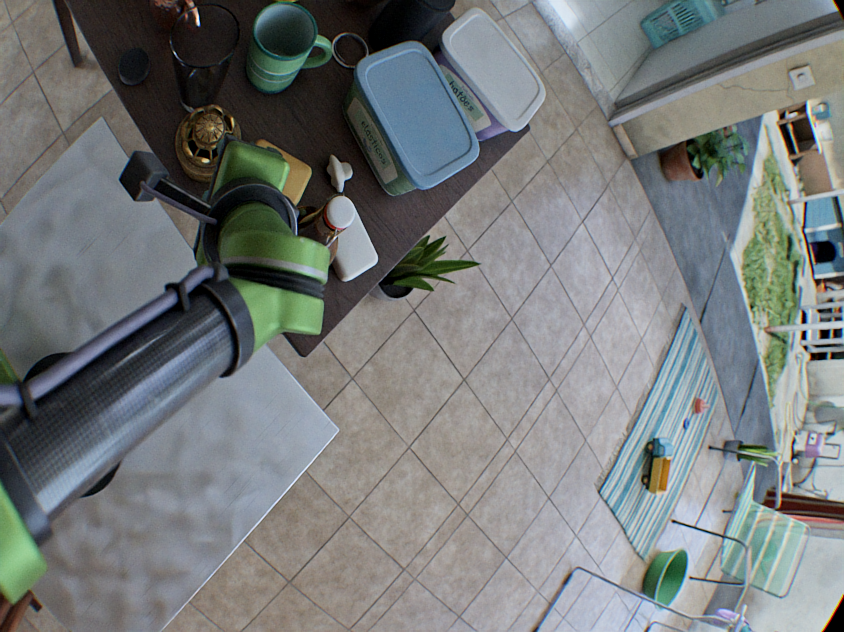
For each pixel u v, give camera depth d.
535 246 1.837
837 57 0.919
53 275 0.479
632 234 2.148
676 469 2.270
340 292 0.658
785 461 3.384
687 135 1.813
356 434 1.467
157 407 0.160
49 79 1.040
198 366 0.182
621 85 2.229
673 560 2.216
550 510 1.814
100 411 0.135
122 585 0.484
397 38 0.653
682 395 2.304
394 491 1.512
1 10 0.898
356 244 0.639
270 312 0.224
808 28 1.034
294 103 0.640
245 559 1.274
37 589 0.413
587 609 1.924
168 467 0.538
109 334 0.148
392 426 1.523
